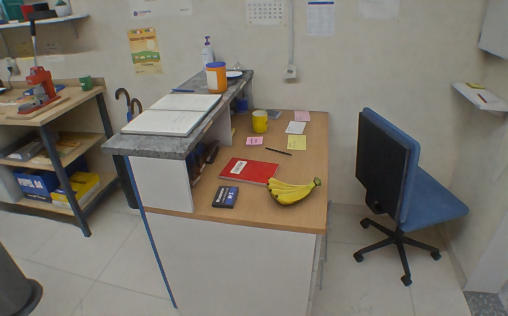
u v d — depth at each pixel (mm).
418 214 1385
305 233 958
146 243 1905
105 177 2262
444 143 1696
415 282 1556
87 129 2229
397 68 1548
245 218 990
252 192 1111
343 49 1564
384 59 1541
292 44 1600
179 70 1825
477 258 1371
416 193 1533
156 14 1666
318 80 1682
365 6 1426
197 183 1171
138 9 1669
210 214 1011
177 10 1632
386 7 1405
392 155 1239
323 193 1089
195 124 1049
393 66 1548
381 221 2008
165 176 959
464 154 1631
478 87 1389
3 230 1993
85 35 1823
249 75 1640
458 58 1442
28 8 1671
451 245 1672
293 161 1289
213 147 1304
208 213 1016
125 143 965
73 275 1660
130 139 989
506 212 1183
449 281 1535
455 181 1725
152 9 1655
